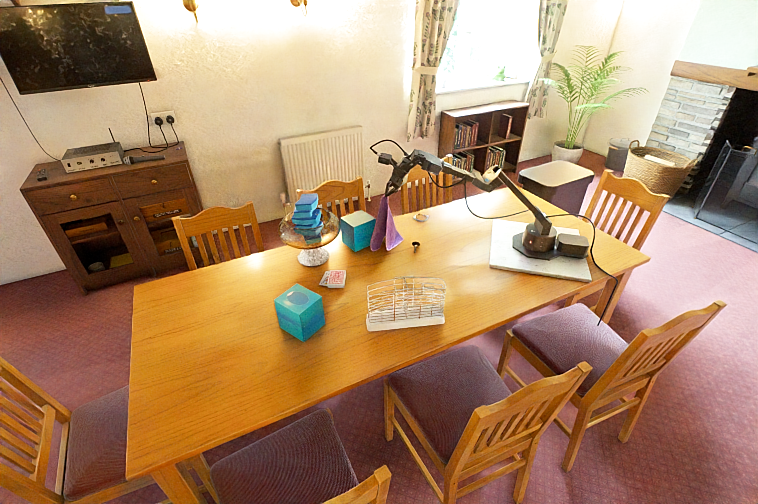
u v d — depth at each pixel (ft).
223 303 4.551
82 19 6.905
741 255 9.258
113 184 7.554
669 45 11.807
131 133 8.434
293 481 3.737
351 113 10.472
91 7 6.876
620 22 12.911
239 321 4.300
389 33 9.804
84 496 3.765
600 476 5.148
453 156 12.271
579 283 4.743
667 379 6.395
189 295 4.680
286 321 4.038
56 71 7.113
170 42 7.908
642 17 12.272
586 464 5.284
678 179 11.014
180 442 3.151
